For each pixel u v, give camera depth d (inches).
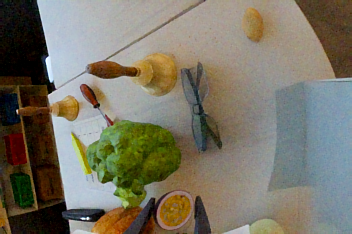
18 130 90.23
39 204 80.38
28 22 57.48
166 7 9.20
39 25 60.11
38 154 89.72
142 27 11.31
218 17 6.08
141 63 9.61
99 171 9.14
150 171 7.16
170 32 9.38
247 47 4.75
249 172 4.35
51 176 83.39
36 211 72.74
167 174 6.85
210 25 6.74
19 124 88.31
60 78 22.01
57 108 18.85
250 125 4.93
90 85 17.17
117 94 14.16
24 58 85.18
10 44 70.32
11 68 94.81
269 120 3.57
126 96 13.32
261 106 4.23
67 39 20.14
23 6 48.98
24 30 61.96
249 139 4.88
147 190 11.15
